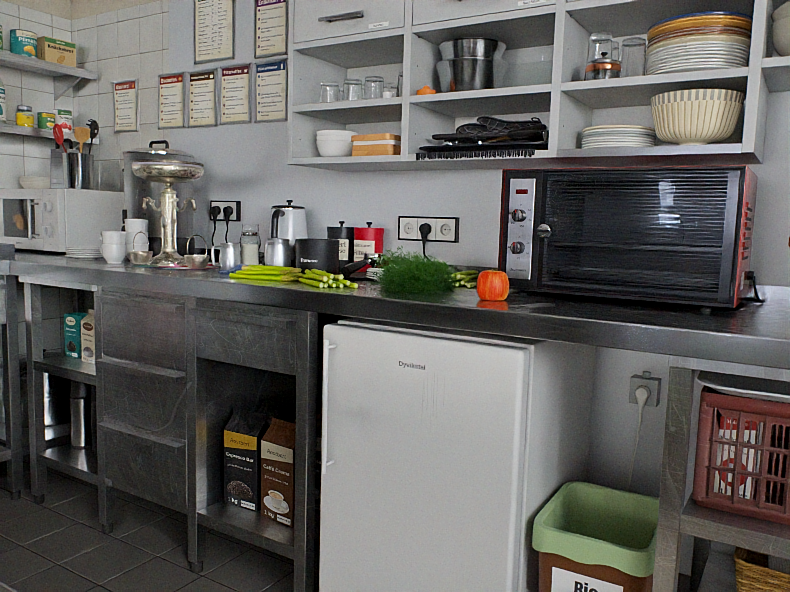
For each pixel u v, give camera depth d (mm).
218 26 2676
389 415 1602
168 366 1993
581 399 1823
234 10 2622
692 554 1885
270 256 2175
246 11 2600
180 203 2580
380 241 2256
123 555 2107
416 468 1573
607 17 1696
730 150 1485
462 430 1500
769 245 1723
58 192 2673
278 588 1946
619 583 1390
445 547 1548
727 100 1535
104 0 3046
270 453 1921
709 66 1530
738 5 1577
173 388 1989
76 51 3186
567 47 1693
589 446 2017
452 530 1535
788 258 1703
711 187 1426
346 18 1999
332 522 1723
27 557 2078
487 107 1948
